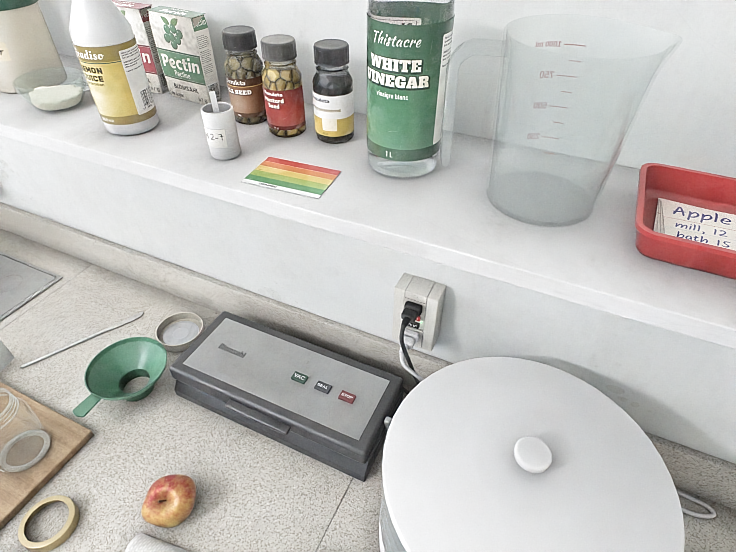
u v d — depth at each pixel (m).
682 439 0.710
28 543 0.675
